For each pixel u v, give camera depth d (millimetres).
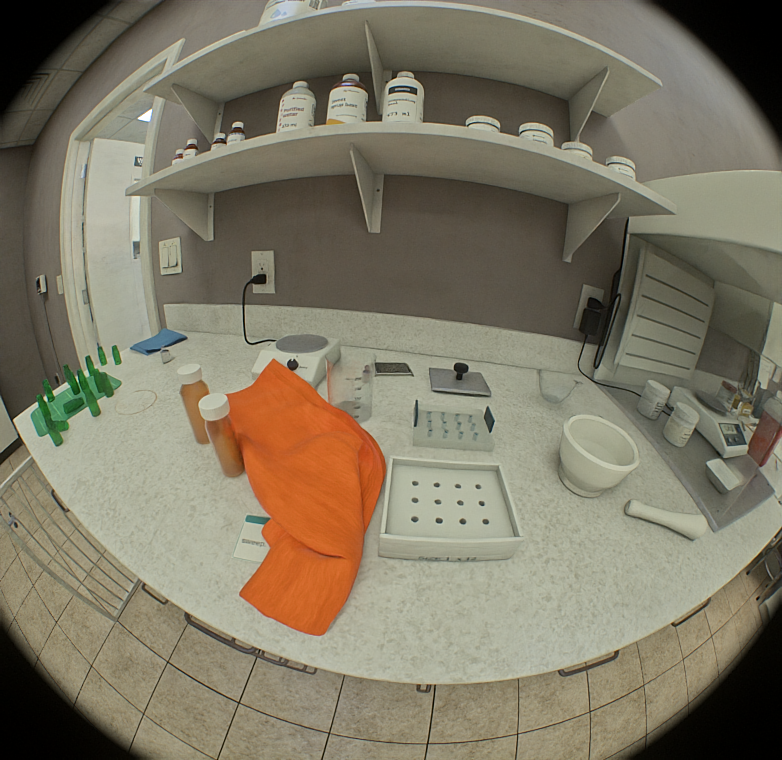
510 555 194
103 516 165
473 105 401
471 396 485
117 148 715
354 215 559
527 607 152
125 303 1215
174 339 628
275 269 637
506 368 618
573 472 256
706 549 122
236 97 422
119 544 148
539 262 537
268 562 175
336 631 140
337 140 318
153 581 133
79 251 791
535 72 277
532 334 594
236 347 630
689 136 225
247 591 147
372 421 399
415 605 165
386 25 217
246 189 552
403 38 256
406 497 239
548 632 125
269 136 301
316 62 334
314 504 218
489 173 407
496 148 288
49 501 650
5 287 631
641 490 250
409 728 326
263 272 639
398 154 376
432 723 340
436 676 107
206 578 156
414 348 655
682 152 271
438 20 191
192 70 240
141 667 271
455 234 546
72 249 732
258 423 355
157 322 752
